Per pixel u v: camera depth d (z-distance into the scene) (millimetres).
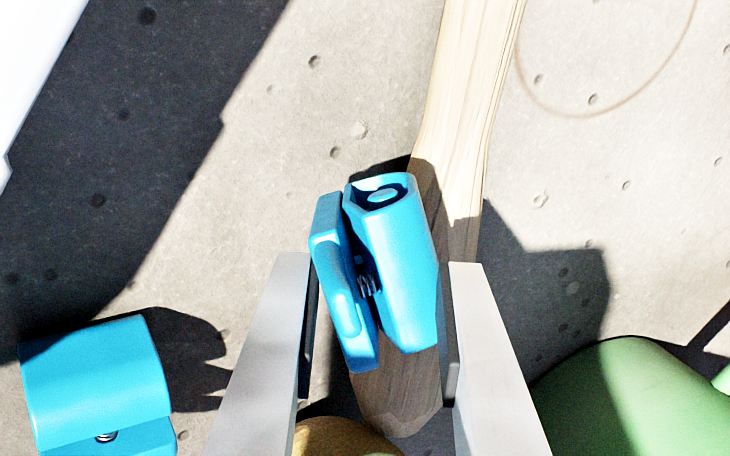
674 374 317
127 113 202
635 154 286
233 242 235
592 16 247
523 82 248
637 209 302
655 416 296
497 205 271
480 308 163
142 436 213
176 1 193
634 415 298
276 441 128
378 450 255
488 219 273
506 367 148
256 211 233
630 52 261
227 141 218
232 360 258
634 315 336
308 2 207
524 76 248
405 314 177
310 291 166
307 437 257
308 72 217
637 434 292
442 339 163
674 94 279
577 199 286
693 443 283
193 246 230
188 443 268
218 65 206
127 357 211
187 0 194
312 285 168
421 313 178
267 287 165
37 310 220
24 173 199
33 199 203
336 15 212
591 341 333
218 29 201
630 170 290
